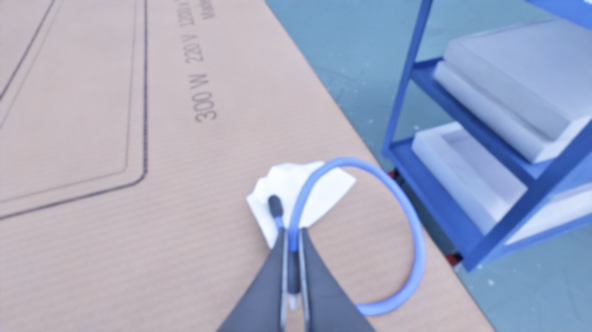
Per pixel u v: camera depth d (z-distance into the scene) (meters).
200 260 0.227
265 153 0.297
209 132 0.320
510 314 0.982
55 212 0.261
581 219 0.979
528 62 0.739
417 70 0.967
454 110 0.799
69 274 0.224
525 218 0.679
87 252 0.235
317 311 0.104
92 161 0.299
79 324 0.201
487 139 0.721
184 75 0.397
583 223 0.937
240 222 0.247
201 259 0.228
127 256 0.232
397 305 0.196
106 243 0.239
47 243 0.241
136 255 0.232
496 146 0.702
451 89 0.852
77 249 0.237
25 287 0.219
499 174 1.094
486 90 0.756
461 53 0.799
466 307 0.198
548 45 0.788
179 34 0.478
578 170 0.563
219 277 0.218
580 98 0.640
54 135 0.328
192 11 0.535
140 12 0.541
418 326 0.192
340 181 0.262
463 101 0.822
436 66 0.977
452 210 1.020
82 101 0.367
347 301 0.109
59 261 0.231
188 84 0.382
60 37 0.488
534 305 0.997
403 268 0.217
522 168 0.652
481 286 1.044
